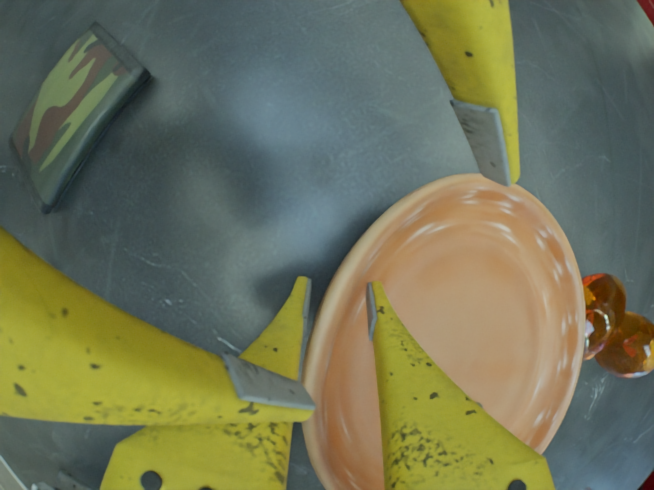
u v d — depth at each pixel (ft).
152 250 0.564
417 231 0.387
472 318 0.408
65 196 0.542
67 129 0.476
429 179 0.589
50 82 0.462
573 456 0.676
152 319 0.571
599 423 0.675
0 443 0.543
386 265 0.375
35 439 0.559
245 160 0.567
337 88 0.569
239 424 0.168
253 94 0.560
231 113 0.560
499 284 0.434
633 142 0.625
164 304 0.571
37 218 0.538
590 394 0.657
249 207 0.572
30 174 0.473
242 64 0.555
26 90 0.508
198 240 0.569
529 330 0.451
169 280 0.569
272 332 0.254
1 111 0.501
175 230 0.565
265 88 0.561
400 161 0.583
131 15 0.525
